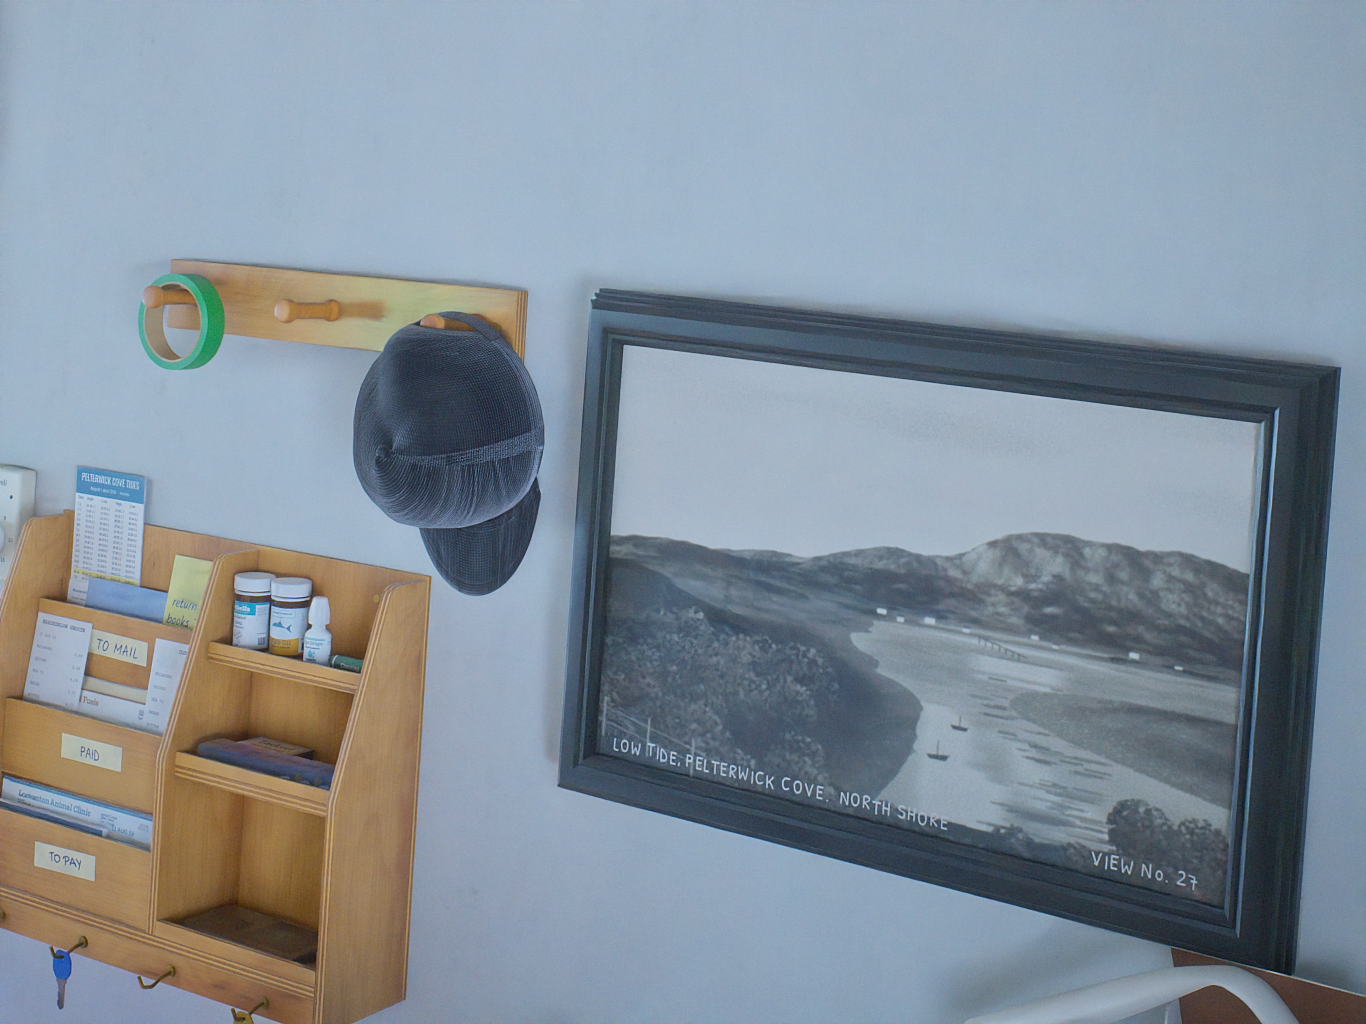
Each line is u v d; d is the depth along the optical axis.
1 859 2.130
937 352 1.662
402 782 1.979
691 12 1.866
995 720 1.647
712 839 1.833
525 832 1.936
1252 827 1.525
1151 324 1.641
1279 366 1.553
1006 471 1.646
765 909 1.804
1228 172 1.612
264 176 2.123
